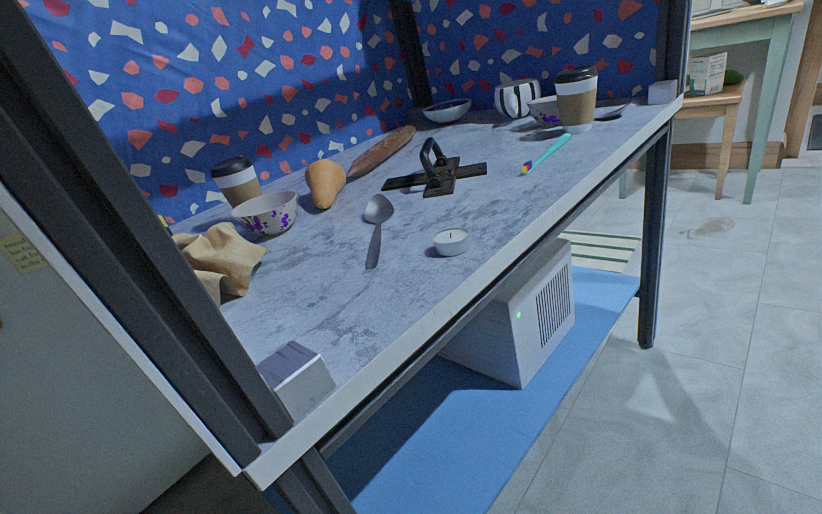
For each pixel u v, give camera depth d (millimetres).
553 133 744
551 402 782
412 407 847
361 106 1045
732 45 1716
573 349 887
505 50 957
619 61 824
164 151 752
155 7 698
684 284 1316
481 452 725
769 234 1444
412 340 347
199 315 214
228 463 244
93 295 179
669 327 1172
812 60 1687
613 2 777
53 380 810
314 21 908
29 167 156
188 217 805
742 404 924
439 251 434
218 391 240
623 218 1771
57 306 795
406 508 668
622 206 1868
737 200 1690
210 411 230
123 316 189
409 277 412
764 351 1032
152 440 974
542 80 942
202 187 812
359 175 767
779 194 1658
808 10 1538
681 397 973
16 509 801
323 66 946
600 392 1035
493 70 1003
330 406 295
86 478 883
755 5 1462
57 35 619
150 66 710
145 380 939
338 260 484
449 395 853
